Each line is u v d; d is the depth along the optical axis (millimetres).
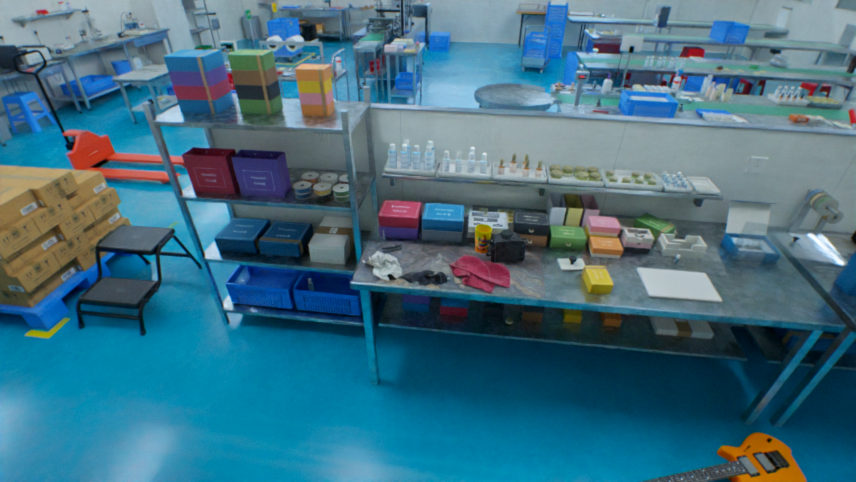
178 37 8389
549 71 8502
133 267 3271
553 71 8507
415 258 2083
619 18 9440
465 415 2261
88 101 6354
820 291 1934
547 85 7633
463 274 1939
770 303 1834
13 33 5779
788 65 5800
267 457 2064
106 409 2263
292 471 2010
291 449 2099
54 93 6462
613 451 2098
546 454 2086
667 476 1935
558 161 2304
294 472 2006
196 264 3216
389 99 6474
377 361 2551
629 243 2110
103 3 7151
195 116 2042
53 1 6291
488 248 2158
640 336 2424
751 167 2174
